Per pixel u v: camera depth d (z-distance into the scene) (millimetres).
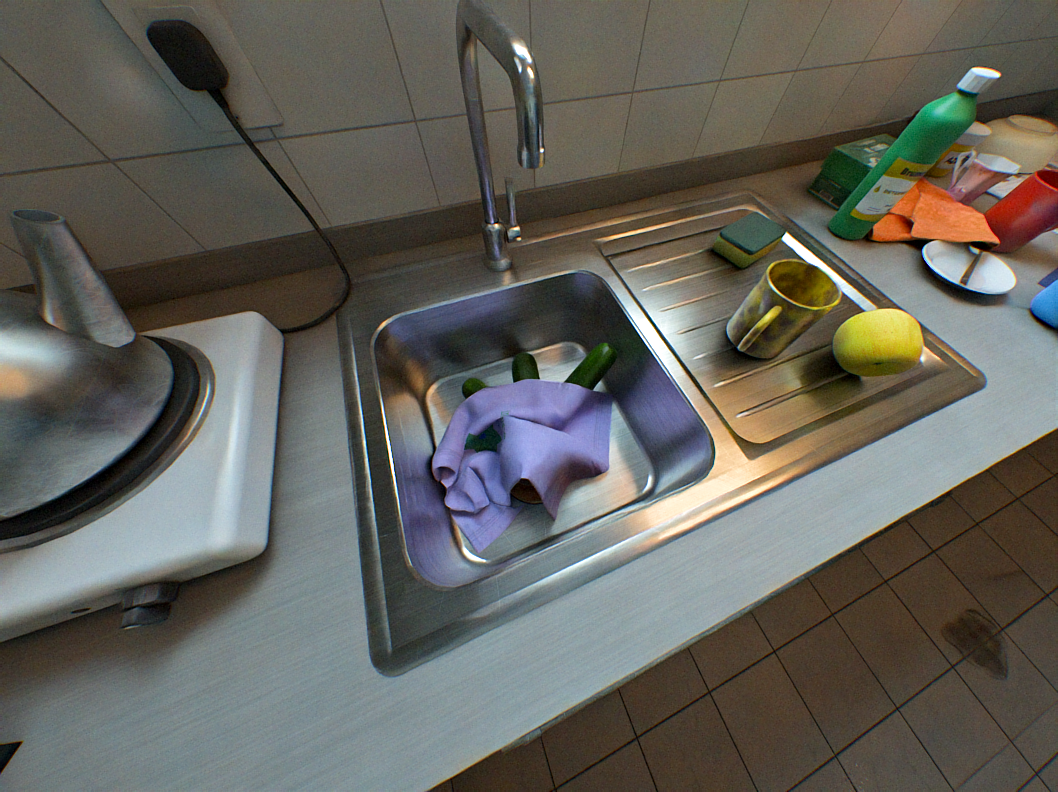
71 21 246
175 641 248
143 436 246
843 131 625
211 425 271
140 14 250
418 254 481
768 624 1009
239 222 387
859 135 648
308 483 310
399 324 428
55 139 287
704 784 833
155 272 389
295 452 325
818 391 386
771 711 908
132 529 230
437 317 445
